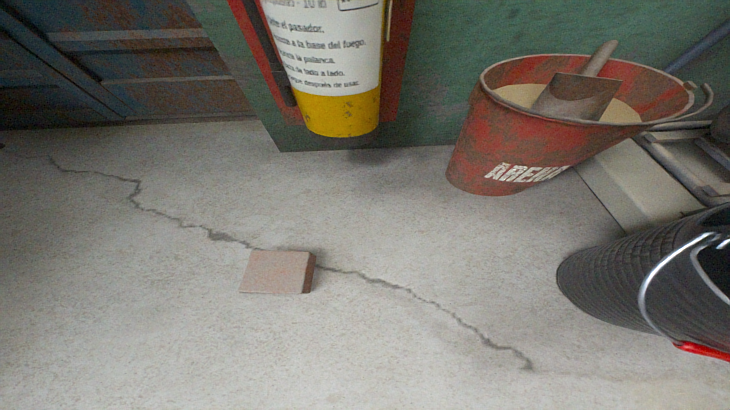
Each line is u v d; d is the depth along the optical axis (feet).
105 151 1.963
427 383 1.161
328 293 1.379
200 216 1.645
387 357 1.217
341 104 1.104
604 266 1.065
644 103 1.146
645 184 1.532
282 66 1.059
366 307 1.340
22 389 1.154
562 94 1.139
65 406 1.120
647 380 1.165
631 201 1.495
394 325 1.292
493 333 1.271
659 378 1.169
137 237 1.565
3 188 1.773
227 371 1.188
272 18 0.798
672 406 1.114
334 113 1.159
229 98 1.898
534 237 1.557
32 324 1.300
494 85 1.240
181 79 1.725
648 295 0.870
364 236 1.564
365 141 1.420
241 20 1.003
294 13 0.748
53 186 1.781
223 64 1.669
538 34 1.140
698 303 0.730
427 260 1.479
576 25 1.110
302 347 1.241
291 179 1.808
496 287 1.394
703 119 1.853
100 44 1.475
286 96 1.173
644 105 1.146
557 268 1.451
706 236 0.711
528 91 1.246
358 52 0.881
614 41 1.050
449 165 1.684
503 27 1.100
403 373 1.182
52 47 1.457
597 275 1.091
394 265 1.463
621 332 1.272
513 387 1.152
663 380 1.164
